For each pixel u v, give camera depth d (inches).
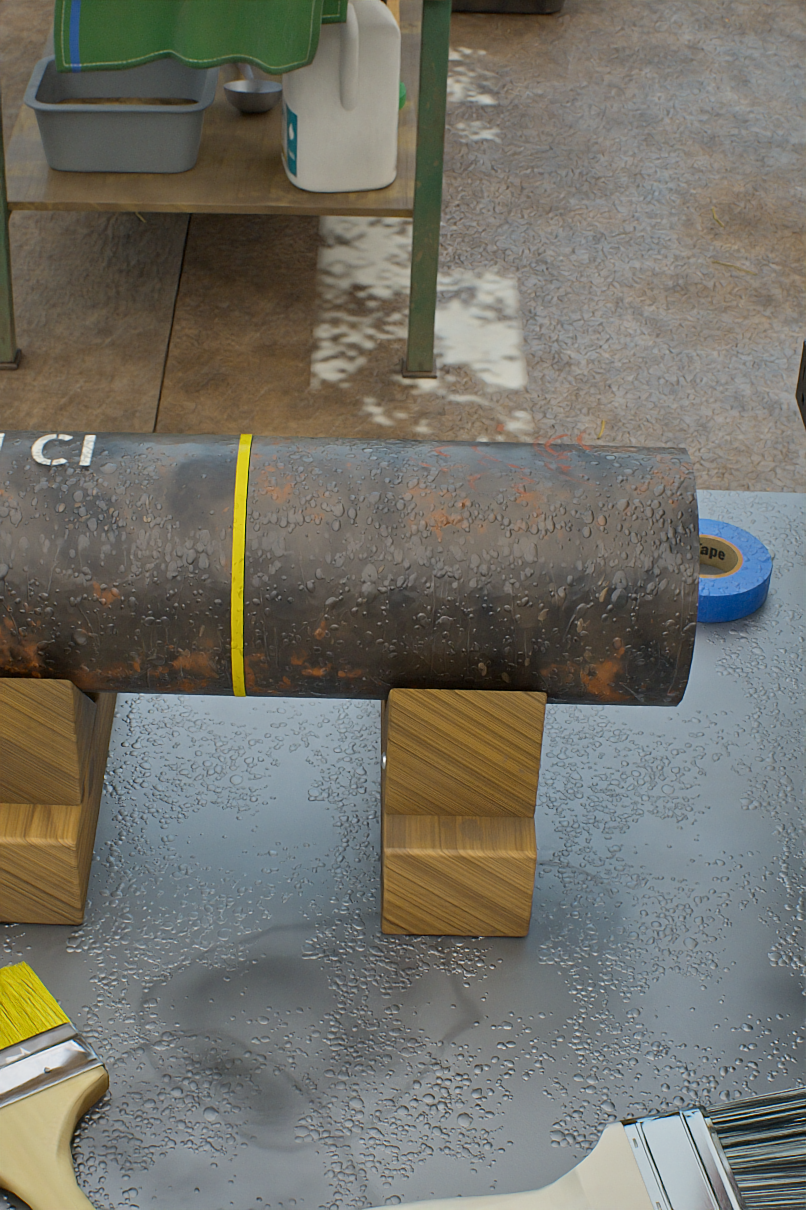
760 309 125.19
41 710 37.89
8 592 37.26
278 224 131.71
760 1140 35.20
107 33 101.17
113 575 37.23
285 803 42.72
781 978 39.25
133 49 101.61
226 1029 37.87
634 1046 37.84
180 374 116.94
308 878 41.03
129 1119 36.11
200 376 116.83
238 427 112.78
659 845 42.07
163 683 38.62
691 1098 36.88
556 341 121.17
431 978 39.04
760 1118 35.59
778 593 48.92
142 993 38.48
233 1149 35.68
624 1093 36.95
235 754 43.85
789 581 49.31
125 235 130.00
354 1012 38.31
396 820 39.23
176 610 37.38
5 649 37.82
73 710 37.93
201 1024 37.94
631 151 142.23
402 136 120.37
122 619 37.46
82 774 39.31
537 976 39.16
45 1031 36.92
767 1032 38.17
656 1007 38.61
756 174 140.22
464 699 37.74
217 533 37.29
